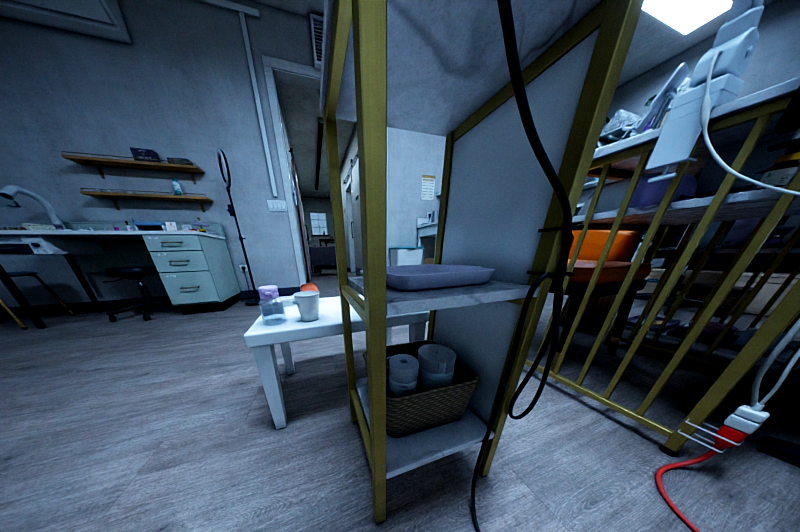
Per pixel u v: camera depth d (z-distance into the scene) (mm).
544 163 196
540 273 272
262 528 380
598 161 543
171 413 669
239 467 492
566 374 816
